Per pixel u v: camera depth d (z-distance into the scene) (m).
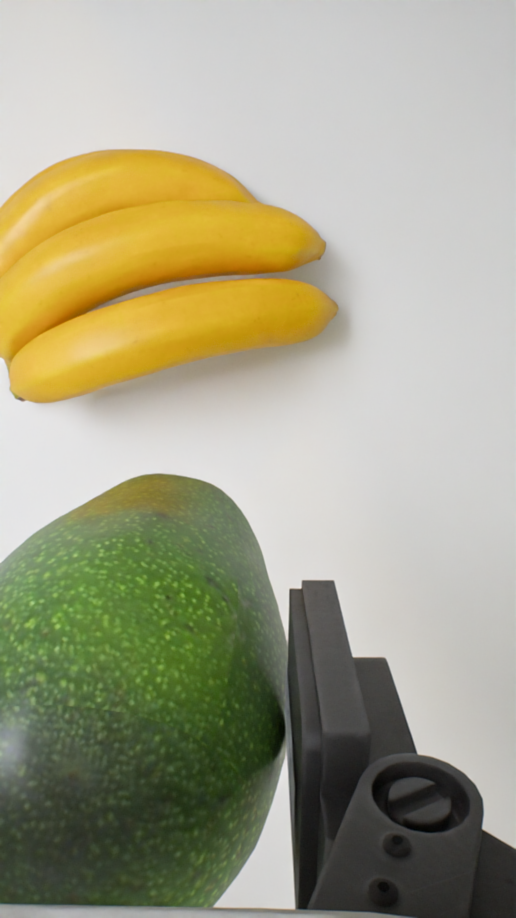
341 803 0.071
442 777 0.069
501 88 0.412
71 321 0.296
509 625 0.396
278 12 0.398
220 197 0.329
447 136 0.406
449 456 0.397
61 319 0.307
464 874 0.056
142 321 0.290
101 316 0.291
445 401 0.398
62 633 0.096
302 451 0.387
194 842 0.091
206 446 0.381
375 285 0.397
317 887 0.055
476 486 0.398
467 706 0.391
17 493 0.367
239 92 0.393
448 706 0.390
